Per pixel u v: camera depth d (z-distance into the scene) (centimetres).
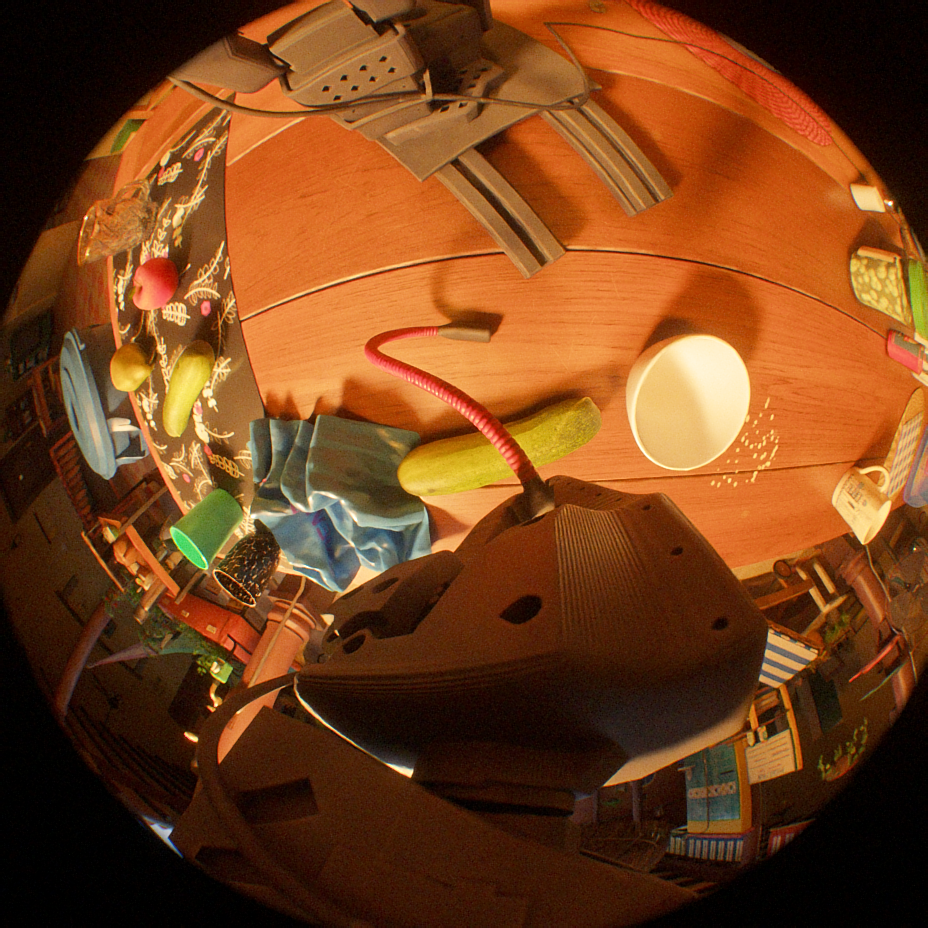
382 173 15.0
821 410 18.7
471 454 22.3
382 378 23.8
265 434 25.4
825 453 20.9
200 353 19.9
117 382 19.5
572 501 7.6
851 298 10.8
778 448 22.1
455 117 9.5
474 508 29.8
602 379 21.9
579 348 21.0
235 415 27.0
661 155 11.5
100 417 39.6
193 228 15.6
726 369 15.9
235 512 33.7
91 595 199.5
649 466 25.3
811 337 15.5
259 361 23.7
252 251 18.0
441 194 15.9
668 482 25.9
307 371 24.0
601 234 16.3
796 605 165.2
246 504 34.4
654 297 18.0
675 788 377.3
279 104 9.2
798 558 130.6
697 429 19.5
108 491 206.2
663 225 14.9
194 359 19.5
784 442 21.6
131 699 185.0
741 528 28.0
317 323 21.6
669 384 20.7
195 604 116.3
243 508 34.9
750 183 10.0
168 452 32.0
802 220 9.5
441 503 29.9
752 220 12.1
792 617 178.1
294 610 121.7
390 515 23.9
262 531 35.2
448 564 5.9
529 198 15.6
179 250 16.7
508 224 14.6
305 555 29.8
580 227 16.3
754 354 18.3
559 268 18.1
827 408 18.3
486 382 23.2
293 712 506.0
